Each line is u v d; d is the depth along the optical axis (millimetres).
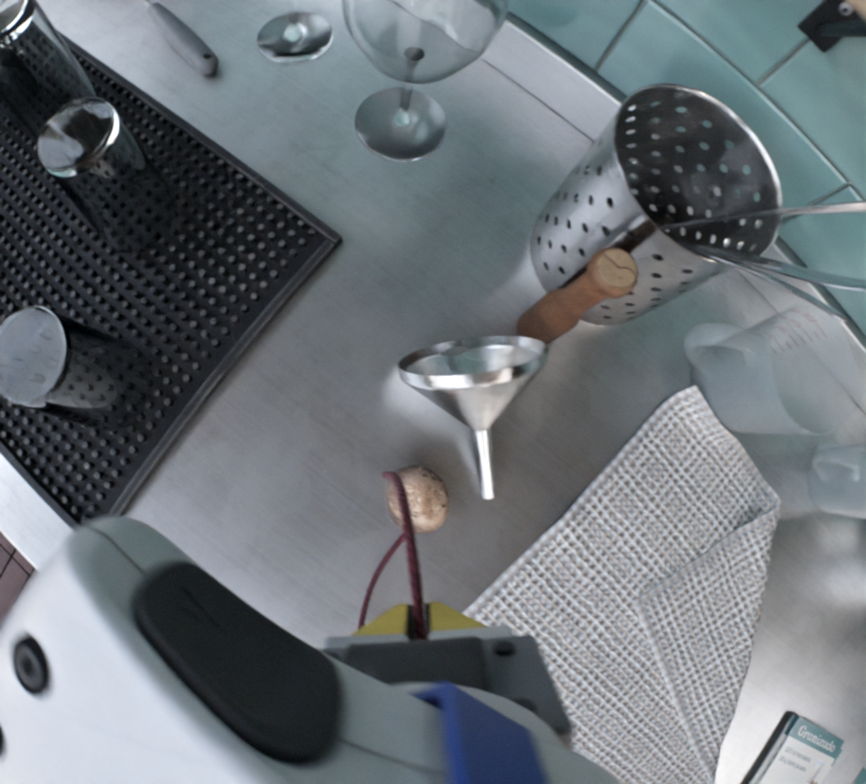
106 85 366
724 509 428
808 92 274
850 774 437
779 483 445
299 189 392
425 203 409
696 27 290
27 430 332
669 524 417
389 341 393
